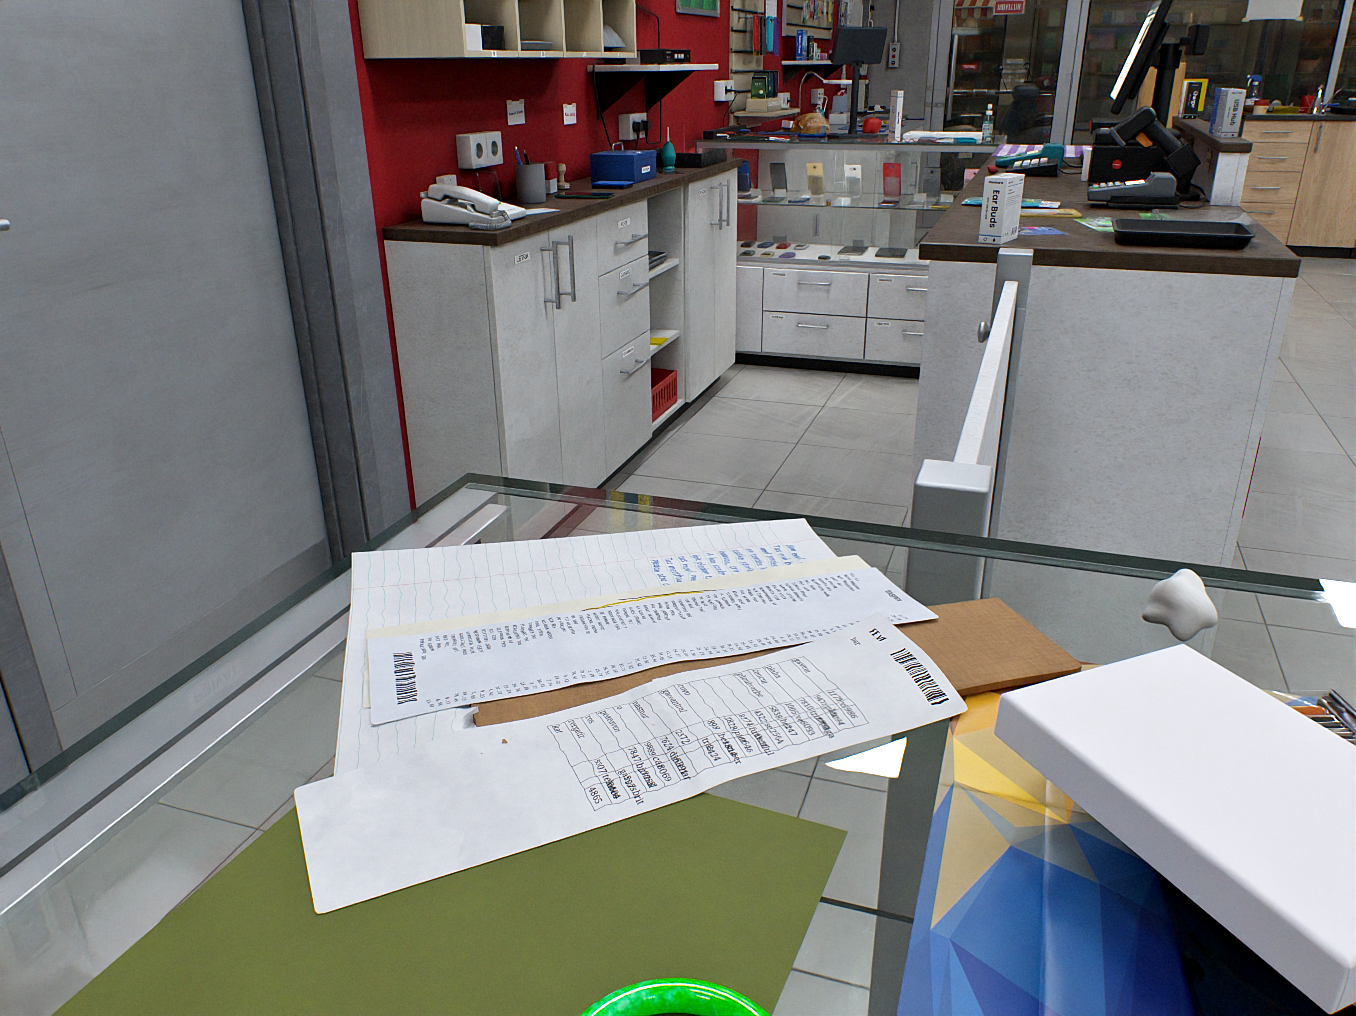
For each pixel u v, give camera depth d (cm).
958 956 34.4
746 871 38.1
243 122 207.8
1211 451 179.1
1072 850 38.9
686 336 374.8
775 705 46.7
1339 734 42.7
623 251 305.5
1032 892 37.0
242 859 38.9
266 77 208.0
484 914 36.3
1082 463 187.1
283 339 226.7
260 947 35.0
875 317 430.0
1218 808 33.3
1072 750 36.1
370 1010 32.6
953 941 34.9
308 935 35.4
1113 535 190.3
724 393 422.3
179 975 33.9
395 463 254.7
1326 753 36.2
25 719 164.5
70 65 170.2
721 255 398.9
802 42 548.5
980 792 42.0
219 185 203.9
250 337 217.1
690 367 379.4
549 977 33.7
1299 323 524.5
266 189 216.2
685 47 413.0
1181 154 230.7
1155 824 33.1
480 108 273.2
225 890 37.4
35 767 167.3
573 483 291.6
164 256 193.3
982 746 44.9
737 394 420.9
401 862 38.6
